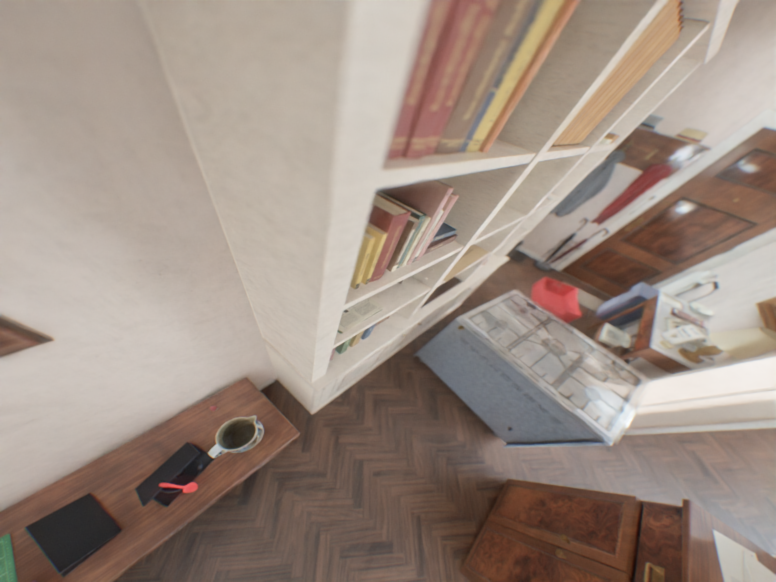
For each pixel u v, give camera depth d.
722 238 2.452
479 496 1.453
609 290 3.314
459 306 2.592
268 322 0.827
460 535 1.314
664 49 0.674
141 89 0.325
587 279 3.403
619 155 2.496
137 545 0.795
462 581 1.197
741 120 2.024
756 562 0.705
